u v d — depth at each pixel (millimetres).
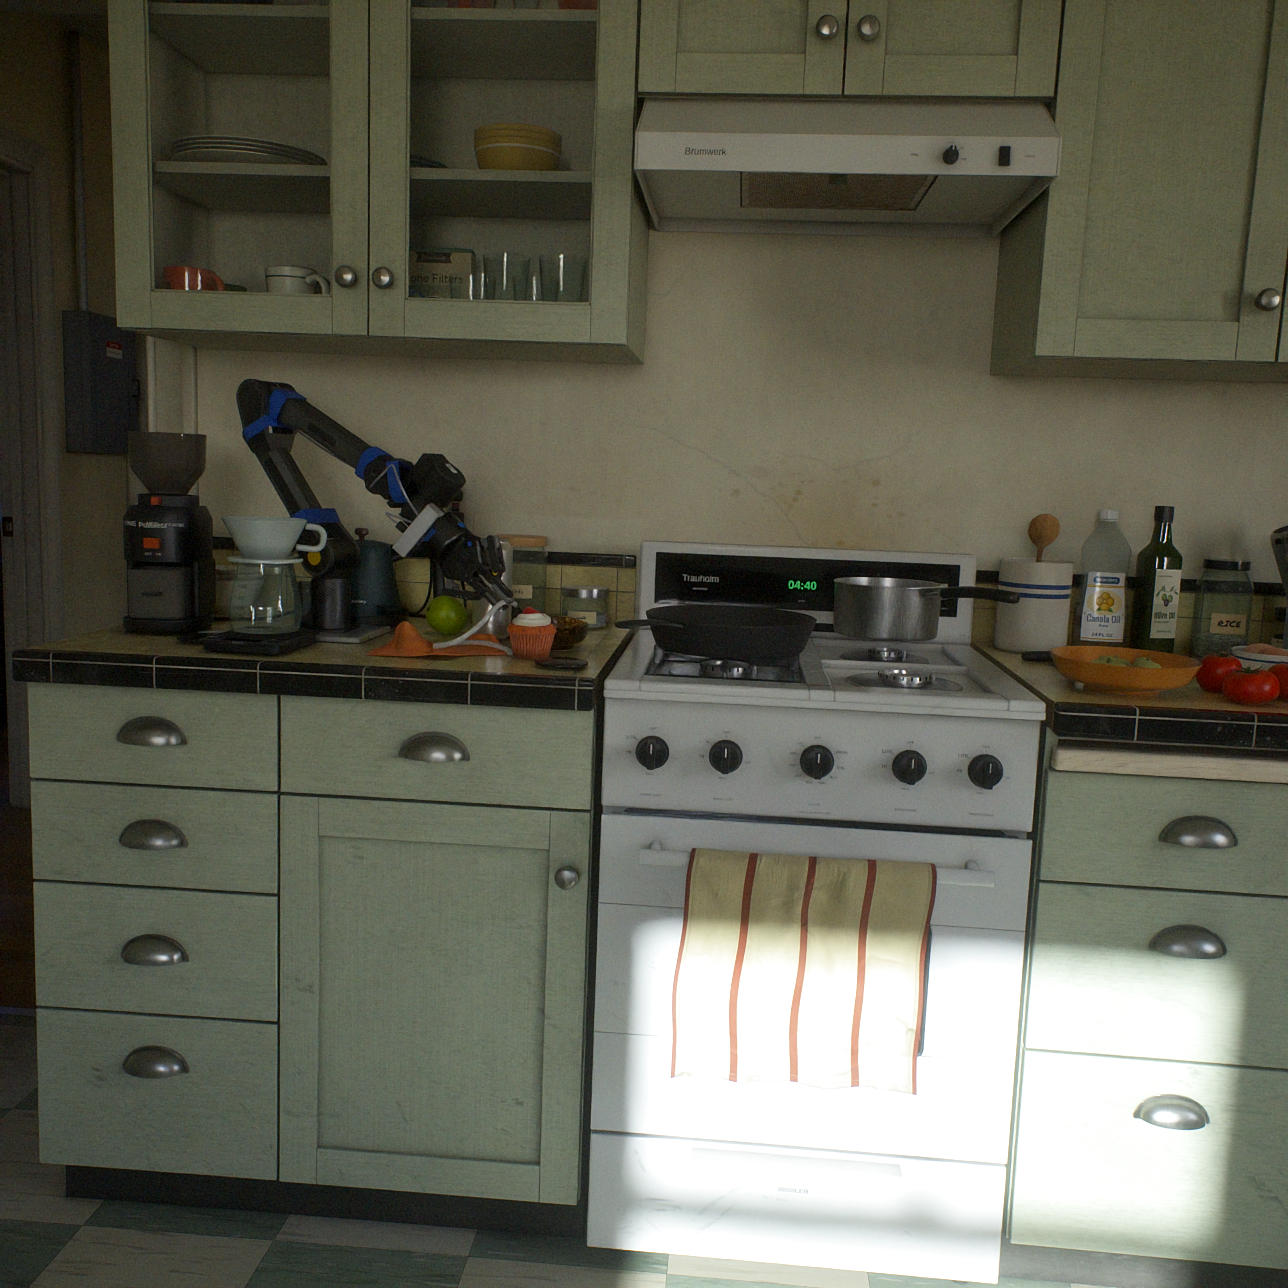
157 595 1925
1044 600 2086
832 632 2194
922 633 1989
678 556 2197
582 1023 1778
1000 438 2219
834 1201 1761
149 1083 1846
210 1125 1847
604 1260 1854
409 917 1786
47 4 2330
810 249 2203
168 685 1724
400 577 2331
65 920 1822
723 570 2193
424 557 2318
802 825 1697
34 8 2355
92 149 4140
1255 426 2182
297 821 1772
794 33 1845
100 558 4305
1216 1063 1718
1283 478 2189
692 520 2284
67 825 1801
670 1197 1781
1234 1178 1728
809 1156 1755
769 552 2184
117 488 4399
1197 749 1706
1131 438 2201
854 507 2257
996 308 2170
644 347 2242
